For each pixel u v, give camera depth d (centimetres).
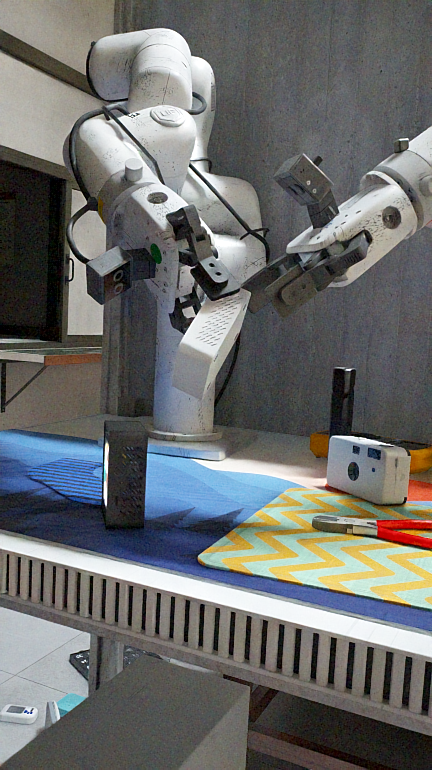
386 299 114.5
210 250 64.1
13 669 208.5
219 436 107.0
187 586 53.1
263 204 122.9
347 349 118.0
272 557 58.9
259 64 121.5
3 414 297.0
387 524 67.8
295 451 108.0
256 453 104.8
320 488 85.0
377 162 113.7
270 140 121.6
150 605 53.0
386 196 63.4
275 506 75.0
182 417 104.4
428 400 112.6
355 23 113.8
